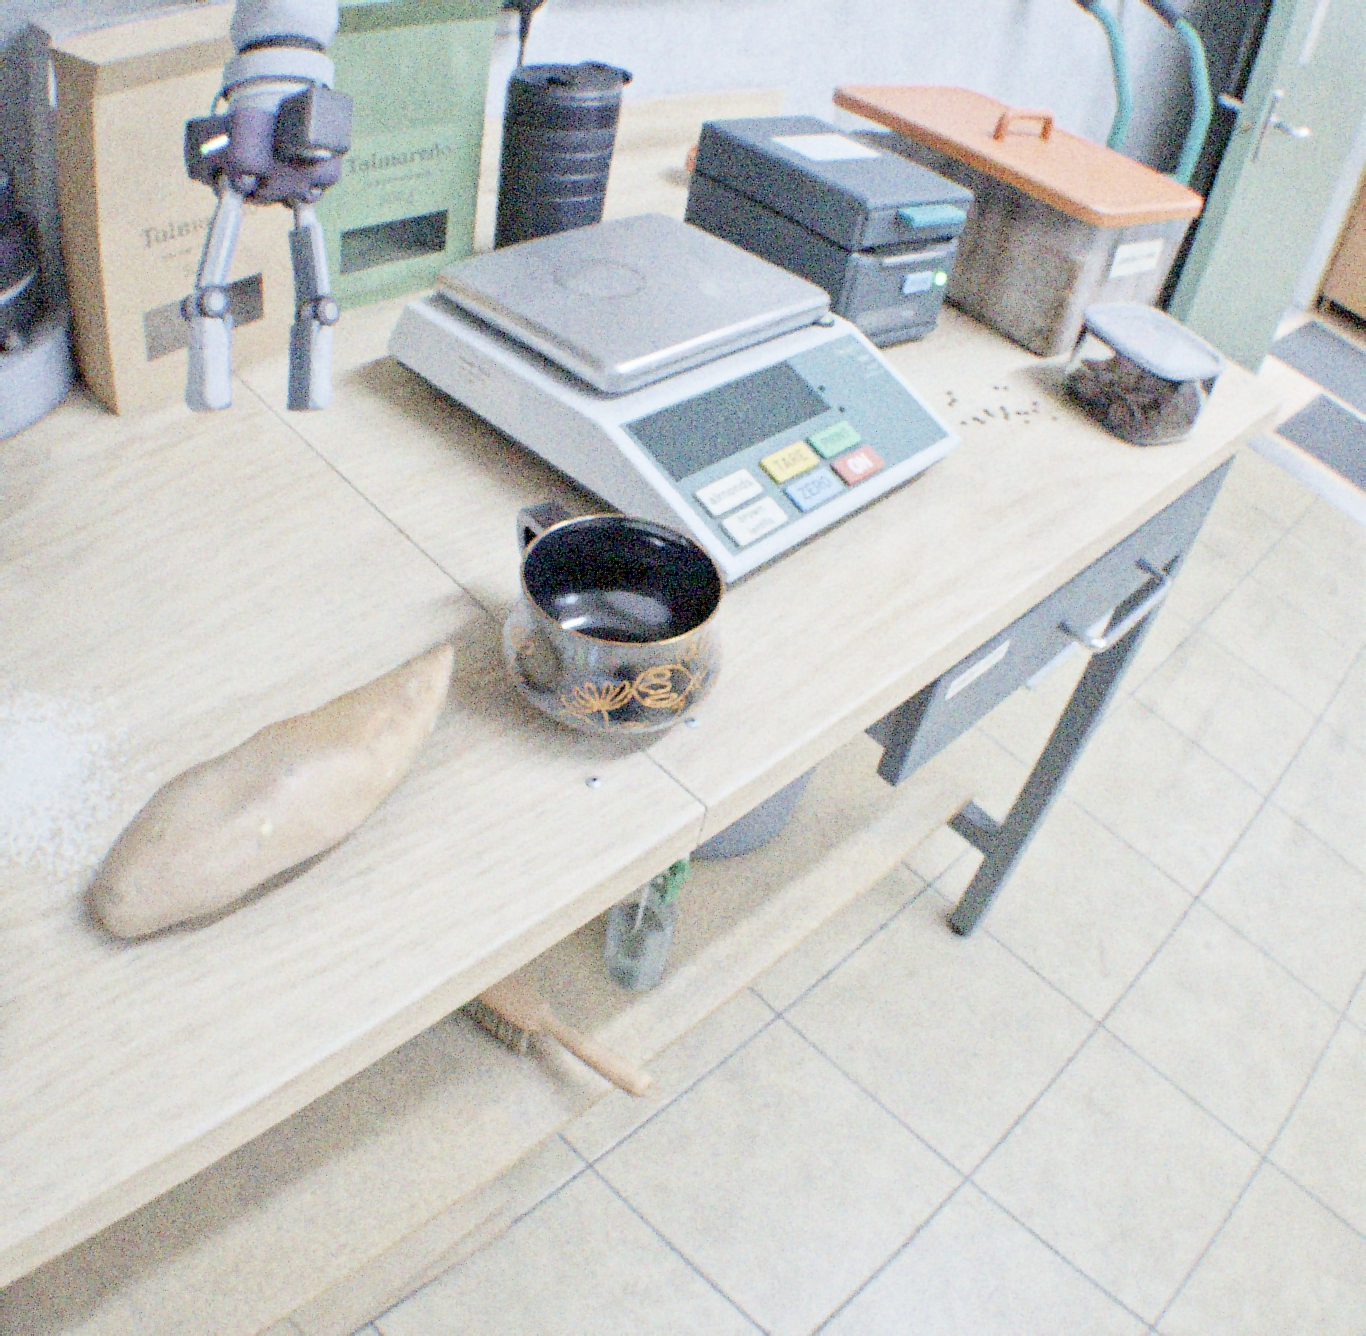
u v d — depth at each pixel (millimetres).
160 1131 337
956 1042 1432
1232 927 1642
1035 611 746
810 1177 1261
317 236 405
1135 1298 1171
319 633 528
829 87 1289
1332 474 2922
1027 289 872
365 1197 949
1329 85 1864
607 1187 1213
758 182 787
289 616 533
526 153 739
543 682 481
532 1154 1228
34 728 450
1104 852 1721
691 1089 1328
